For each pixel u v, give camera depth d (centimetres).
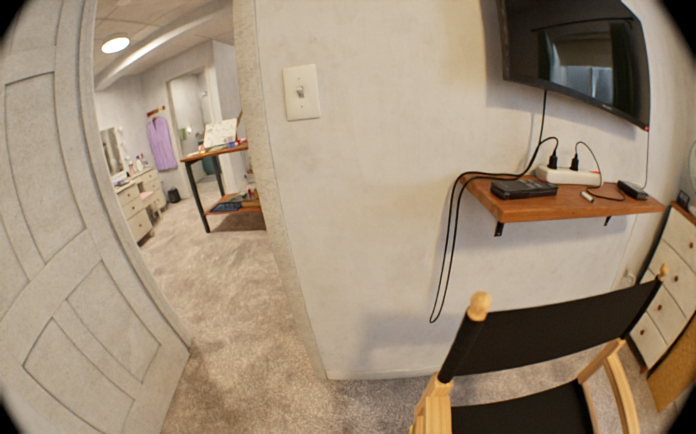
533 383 72.7
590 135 39.7
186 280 167.0
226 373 98.4
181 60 247.7
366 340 81.1
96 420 29.6
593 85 27.6
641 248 55.1
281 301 146.7
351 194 54.4
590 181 39.7
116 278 66.6
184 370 96.0
